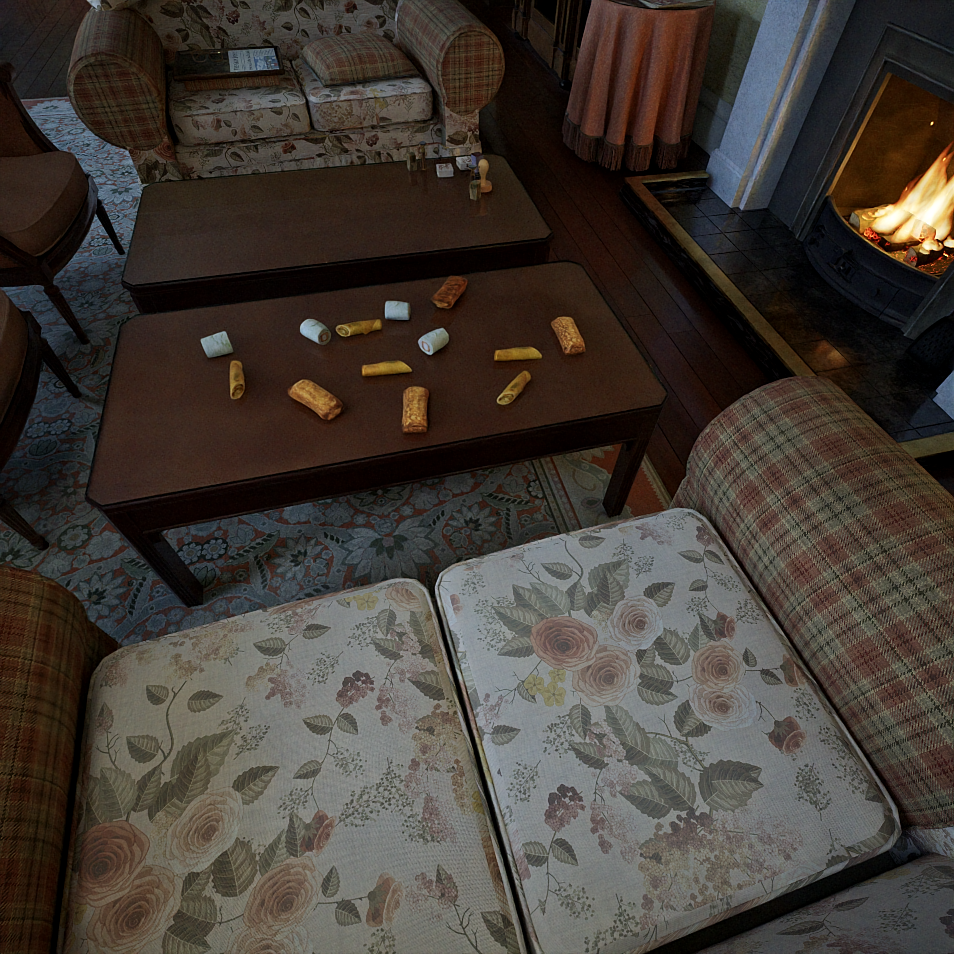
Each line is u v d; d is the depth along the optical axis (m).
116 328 2.030
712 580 0.958
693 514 1.063
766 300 2.206
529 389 1.245
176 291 1.491
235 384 1.185
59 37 4.075
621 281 2.293
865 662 0.758
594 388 1.252
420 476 1.211
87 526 1.510
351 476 1.153
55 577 1.415
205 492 1.061
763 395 0.950
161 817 0.725
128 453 1.107
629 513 1.574
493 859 0.720
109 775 0.759
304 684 0.831
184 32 2.455
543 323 1.393
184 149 2.270
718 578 0.963
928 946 0.551
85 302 2.121
